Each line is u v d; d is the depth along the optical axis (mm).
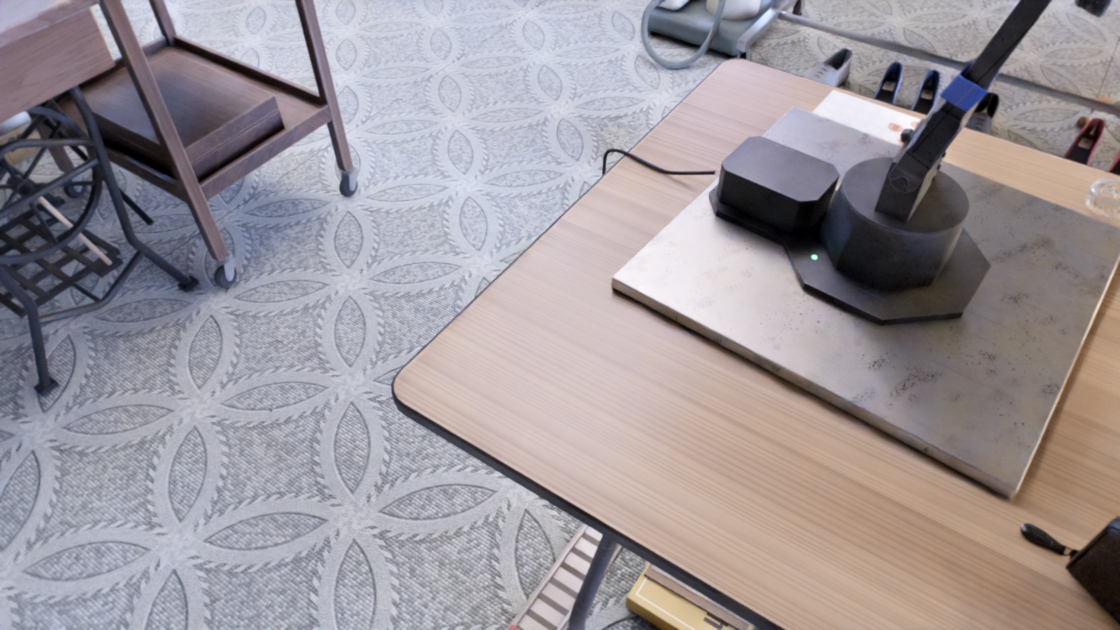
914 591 609
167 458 1571
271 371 1721
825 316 786
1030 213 892
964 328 773
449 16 2832
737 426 716
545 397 740
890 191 746
